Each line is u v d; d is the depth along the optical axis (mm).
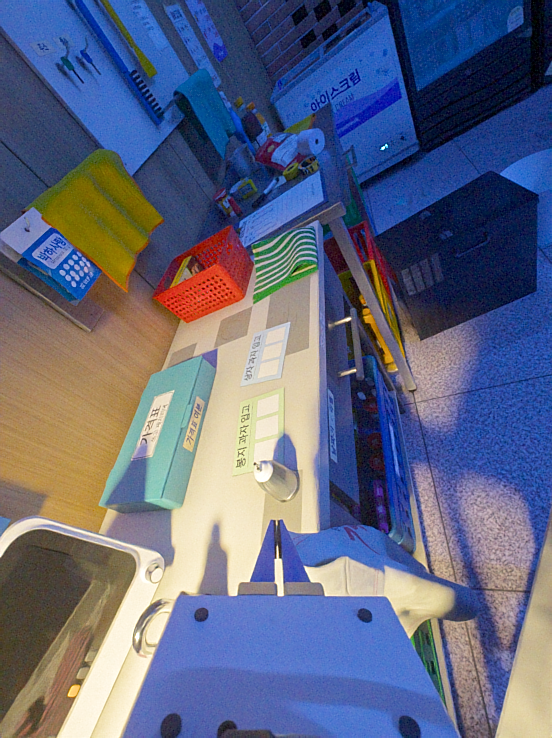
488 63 1892
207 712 97
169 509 448
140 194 679
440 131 2164
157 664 113
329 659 115
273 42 2333
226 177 1270
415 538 851
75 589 324
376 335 1112
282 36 2305
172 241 882
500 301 1260
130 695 330
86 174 586
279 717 96
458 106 2054
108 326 632
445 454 1088
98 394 575
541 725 204
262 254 726
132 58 934
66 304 557
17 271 503
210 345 657
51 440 490
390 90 1989
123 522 491
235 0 2192
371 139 2197
